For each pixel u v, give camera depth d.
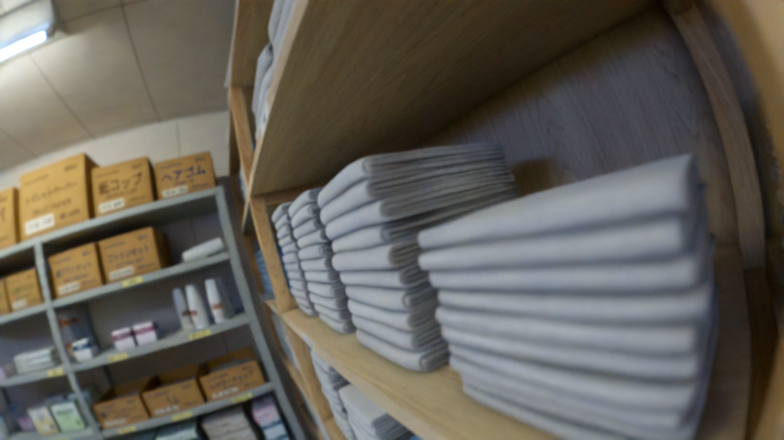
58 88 0.721
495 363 0.164
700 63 0.194
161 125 1.463
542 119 0.458
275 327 1.523
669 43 0.237
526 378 0.143
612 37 0.306
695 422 0.068
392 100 0.446
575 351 0.117
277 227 0.738
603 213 0.090
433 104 0.506
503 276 0.149
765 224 0.176
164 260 1.200
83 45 0.634
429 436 0.191
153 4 0.680
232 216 1.630
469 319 0.176
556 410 0.132
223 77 1.321
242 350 1.461
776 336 0.089
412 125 0.598
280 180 0.727
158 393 0.985
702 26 0.171
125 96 1.066
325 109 0.412
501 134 0.541
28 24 0.344
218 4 0.840
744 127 0.168
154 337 1.043
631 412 0.089
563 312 0.118
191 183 1.222
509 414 0.166
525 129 0.493
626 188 0.084
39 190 0.795
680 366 0.073
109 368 1.133
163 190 1.157
